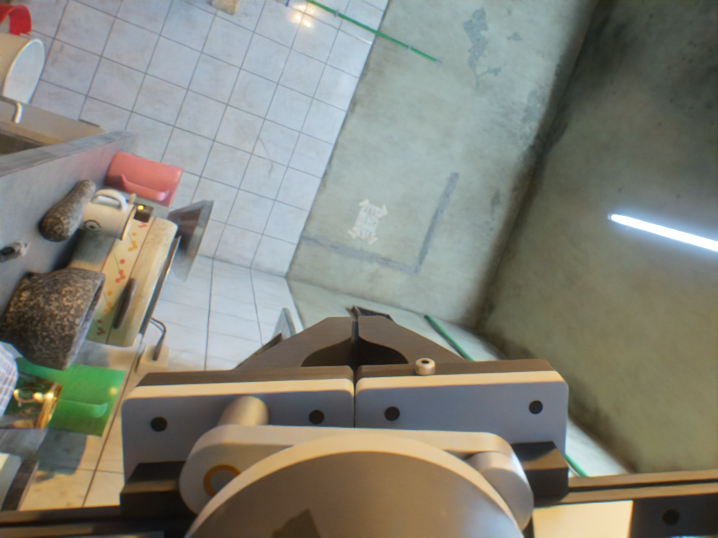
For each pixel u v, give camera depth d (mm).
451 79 3048
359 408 99
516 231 3289
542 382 102
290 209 2834
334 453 71
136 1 2447
